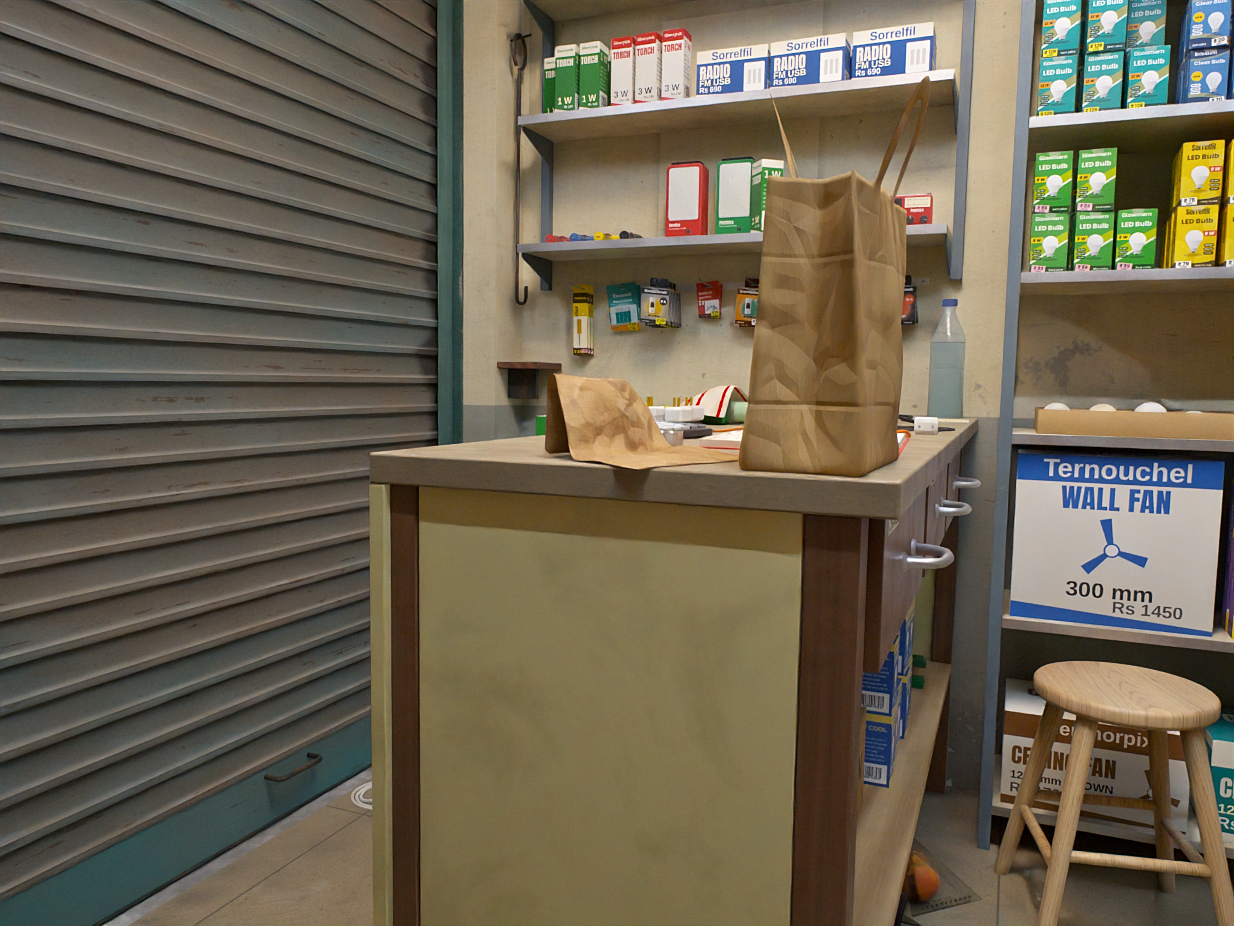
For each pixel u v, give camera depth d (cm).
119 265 161.5
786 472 75.7
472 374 252.6
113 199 158.6
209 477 181.8
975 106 212.1
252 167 188.0
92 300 157.1
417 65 236.7
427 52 240.5
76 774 157.5
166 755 175.8
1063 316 208.3
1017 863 189.6
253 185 188.4
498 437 253.2
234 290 185.4
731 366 239.3
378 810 92.4
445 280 249.5
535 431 263.3
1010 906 173.8
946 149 215.2
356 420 221.7
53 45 147.5
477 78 245.0
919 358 221.1
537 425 237.4
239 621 190.8
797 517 74.8
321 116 205.5
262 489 193.5
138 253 163.6
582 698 83.8
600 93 230.3
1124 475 181.5
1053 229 183.1
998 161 211.1
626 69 225.9
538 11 241.6
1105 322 205.1
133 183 163.2
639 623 81.0
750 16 230.6
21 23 143.7
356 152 215.4
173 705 176.7
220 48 179.2
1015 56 208.1
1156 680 167.6
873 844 131.8
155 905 169.7
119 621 164.8
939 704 190.3
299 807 207.8
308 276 202.8
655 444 95.4
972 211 214.0
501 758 87.7
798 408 76.5
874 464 77.6
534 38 254.1
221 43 179.4
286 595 202.9
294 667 206.5
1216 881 151.3
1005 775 194.3
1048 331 209.7
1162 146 194.1
